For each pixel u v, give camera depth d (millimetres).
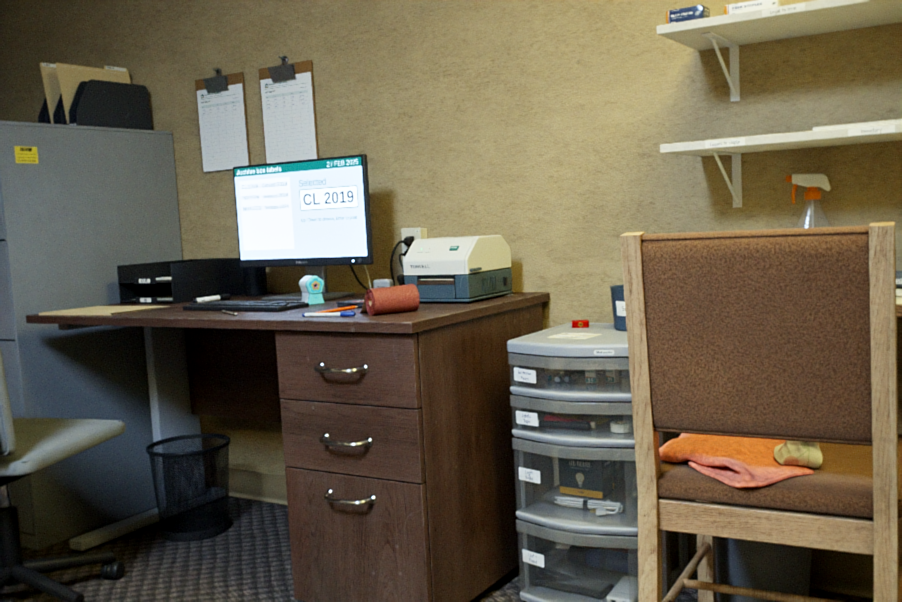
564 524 2160
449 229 2741
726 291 1514
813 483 1555
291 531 2290
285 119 3014
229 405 3080
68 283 2950
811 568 2290
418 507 2074
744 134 2262
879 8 1888
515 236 2627
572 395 2112
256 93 3080
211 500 3074
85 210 3001
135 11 3341
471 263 2366
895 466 1451
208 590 2476
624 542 2550
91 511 3030
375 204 2873
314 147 2965
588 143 2479
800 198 2210
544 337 2248
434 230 2769
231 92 3125
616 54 2411
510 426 2415
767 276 1477
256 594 2432
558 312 2582
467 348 2226
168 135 3289
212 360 3098
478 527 2277
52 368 2904
